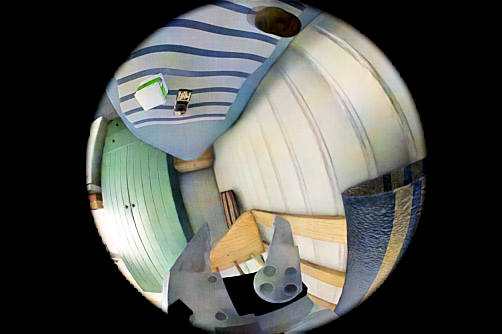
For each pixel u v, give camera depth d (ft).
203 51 0.351
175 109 0.637
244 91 0.824
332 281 0.485
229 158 2.283
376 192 0.177
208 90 0.679
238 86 0.742
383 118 0.261
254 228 1.576
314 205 0.752
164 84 0.419
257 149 1.295
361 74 0.262
